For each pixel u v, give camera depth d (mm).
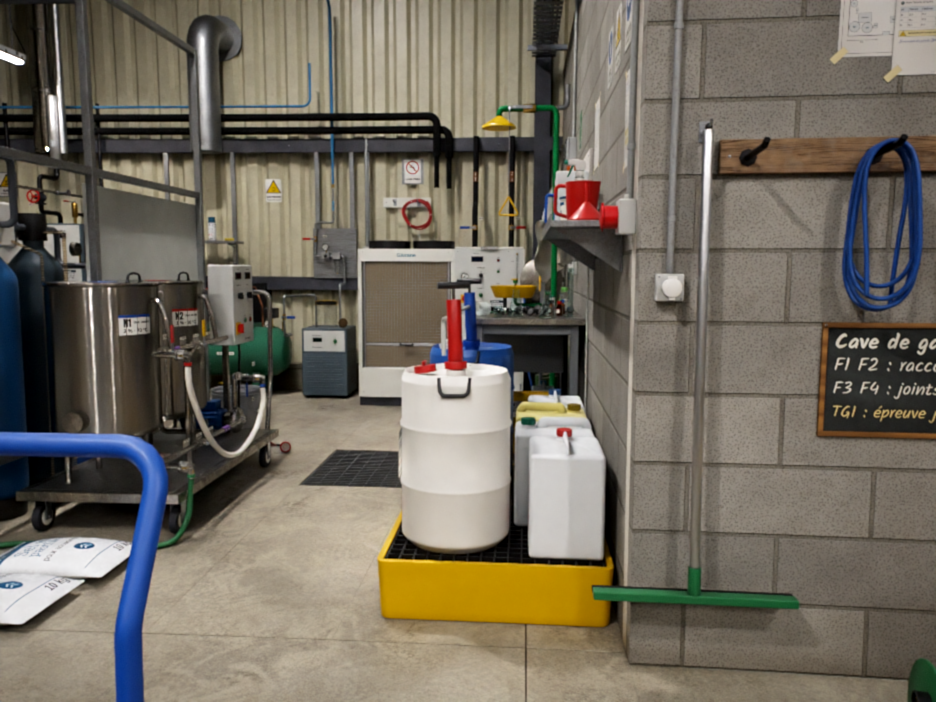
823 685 2141
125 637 743
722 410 2136
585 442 2637
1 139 7111
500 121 4986
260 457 4342
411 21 6854
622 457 2418
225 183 7131
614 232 2477
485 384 2484
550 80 6660
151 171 7146
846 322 2079
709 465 2155
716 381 2129
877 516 2133
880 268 2064
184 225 4950
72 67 7143
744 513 2162
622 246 2460
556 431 2687
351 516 3537
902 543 2135
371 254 6202
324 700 2047
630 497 2232
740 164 2045
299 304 7166
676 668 2218
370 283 6249
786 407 2122
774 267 2085
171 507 3292
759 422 2132
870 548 2144
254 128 6834
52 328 3232
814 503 2143
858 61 2014
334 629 2442
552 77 6773
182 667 2217
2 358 3419
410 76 6898
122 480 3411
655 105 2065
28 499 3249
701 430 2065
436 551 2551
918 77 2007
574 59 4846
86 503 3734
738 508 2162
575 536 2479
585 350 3916
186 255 4983
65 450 817
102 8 7032
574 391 3819
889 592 2152
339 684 2124
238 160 7090
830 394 2104
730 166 2047
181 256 4911
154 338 3409
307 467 4395
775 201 2067
